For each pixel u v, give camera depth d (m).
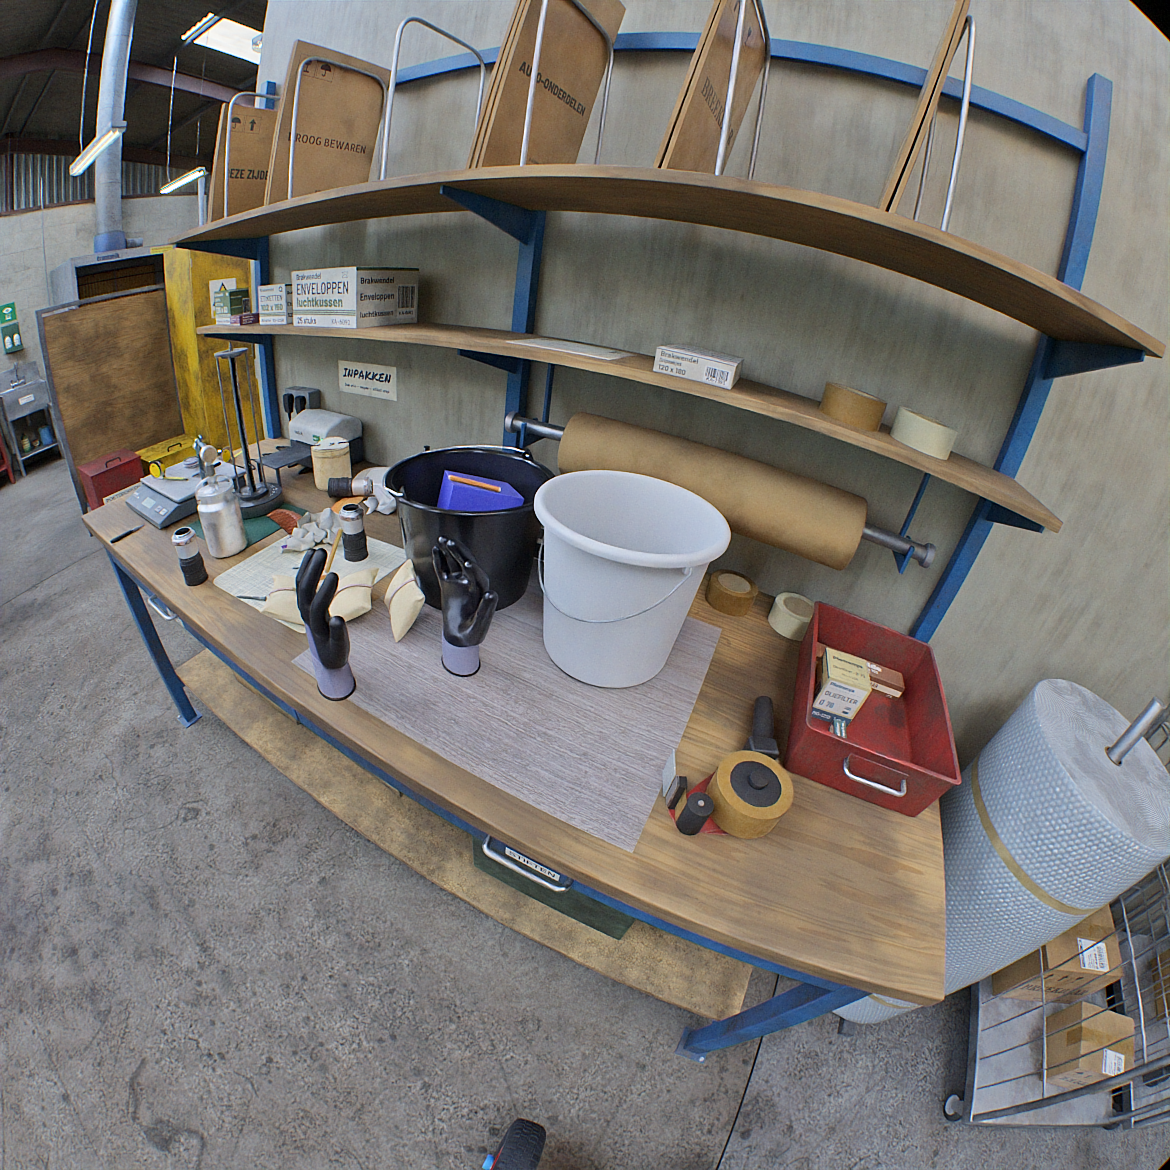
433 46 0.730
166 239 3.882
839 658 0.772
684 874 0.544
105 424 2.332
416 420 1.330
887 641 0.857
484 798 0.607
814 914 0.499
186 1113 0.585
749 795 0.581
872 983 0.420
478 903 1.072
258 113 0.755
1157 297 0.392
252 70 4.466
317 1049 0.837
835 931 0.478
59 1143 0.342
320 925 1.116
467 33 0.690
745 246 0.770
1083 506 0.658
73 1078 0.509
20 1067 0.440
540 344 0.850
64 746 1.313
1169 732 0.672
